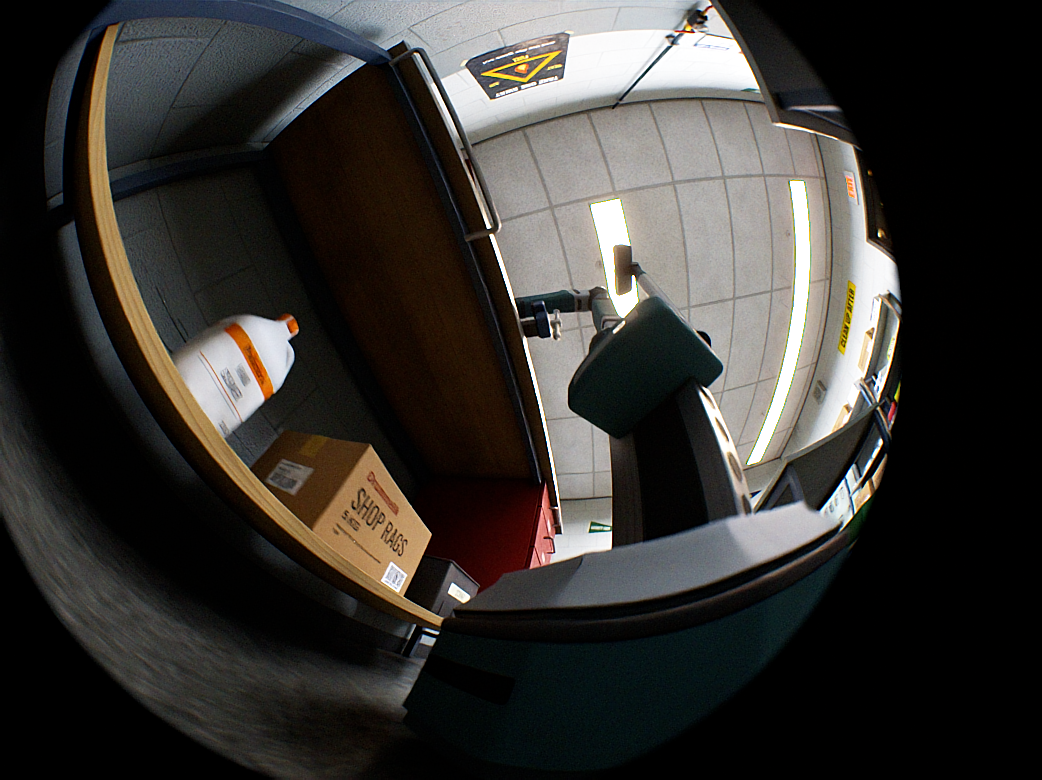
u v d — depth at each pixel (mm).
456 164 613
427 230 726
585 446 3436
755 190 1248
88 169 78
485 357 857
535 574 206
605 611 105
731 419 2353
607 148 1814
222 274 655
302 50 403
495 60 746
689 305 2123
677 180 1665
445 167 625
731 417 2344
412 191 684
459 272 754
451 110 492
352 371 999
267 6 163
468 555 849
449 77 836
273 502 213
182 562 293
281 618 449
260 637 228
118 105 170
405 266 802
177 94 291
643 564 128
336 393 971
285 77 482
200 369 300
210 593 265
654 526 327
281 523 212
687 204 1722
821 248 884
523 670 89
